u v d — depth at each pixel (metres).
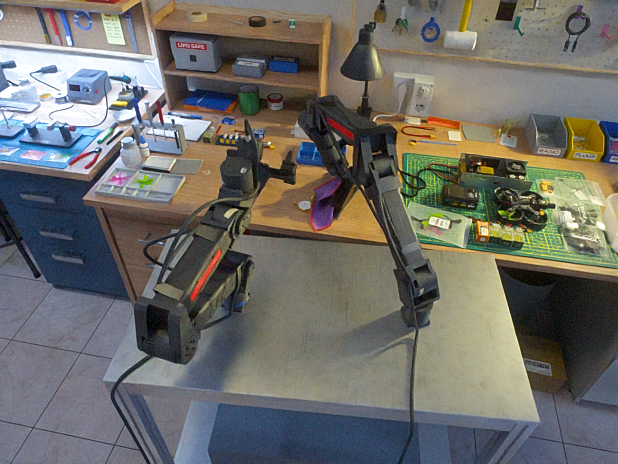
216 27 1.571
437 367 0.957
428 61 1.678
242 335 1.003
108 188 1.415
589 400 1.730
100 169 1.538
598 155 1.578
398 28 1.597
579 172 1.543
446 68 1.683
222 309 1.053
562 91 1.662
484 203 1.408
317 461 1.312
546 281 1.929
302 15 1.627
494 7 1.499
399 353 0.980
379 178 0.977
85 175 1.476
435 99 1.769
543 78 1.644
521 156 1.611
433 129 1.722
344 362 0.961
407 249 0.967
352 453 1.330
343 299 1.083
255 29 1.566
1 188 1.638
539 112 1.729
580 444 1.614
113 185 1.411
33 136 1.597
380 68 1.296
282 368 0.947
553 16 1.485
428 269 0.978
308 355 0.971
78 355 1.822
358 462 1.312
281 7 1.645
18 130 1.622
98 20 1.778
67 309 1.984
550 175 1.526
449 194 1.378
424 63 1.685
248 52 1.755
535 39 1.541
